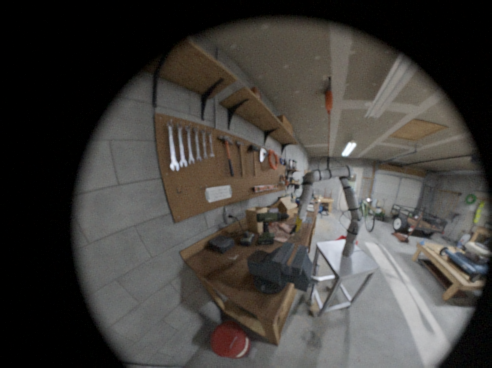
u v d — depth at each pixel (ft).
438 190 7.463
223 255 2.029
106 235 0.605
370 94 2.152
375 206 11.898
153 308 1.131
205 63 0.638
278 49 1.134
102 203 0.534
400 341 1.605
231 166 2.375
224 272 1.613
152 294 1.169
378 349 1.670
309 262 1.190
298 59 1.417
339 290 3.931
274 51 1.187
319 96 2.919
